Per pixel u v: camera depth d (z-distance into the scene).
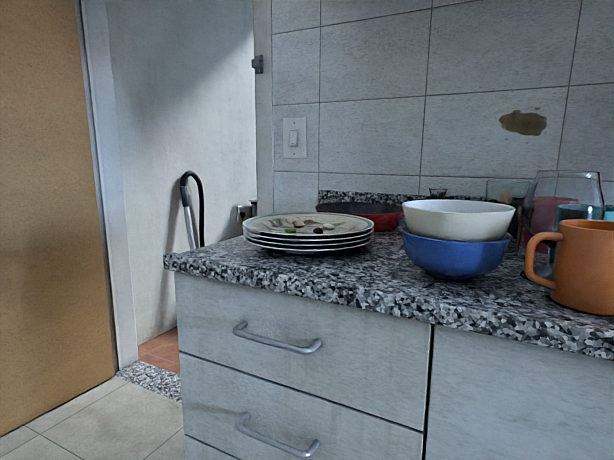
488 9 0.877
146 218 2.102
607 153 0.823
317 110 1.114
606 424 0.399
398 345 0.491
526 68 0.863
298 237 0.651
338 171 1.117
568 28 0.817
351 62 1.044
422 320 0.450
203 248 0.710
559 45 0.829
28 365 1.503
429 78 0.959
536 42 0.847
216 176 2.561
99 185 1.710
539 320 0.395
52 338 1.568
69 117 1.533
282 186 1.215
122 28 1.874
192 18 2.250
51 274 1.537
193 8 2.250
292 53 1.121
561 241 0.446
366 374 0.521
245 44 2.690
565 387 0.410
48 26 1.440
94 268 1.686
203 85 2.377
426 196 0.994
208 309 0.642
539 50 0.846
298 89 1.131
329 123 1.104
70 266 1.597
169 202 2.231
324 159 1.131
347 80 1.058
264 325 0.591
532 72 0.859
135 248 2.059
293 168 1.185
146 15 1.983
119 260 1.836
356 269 0.587
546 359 0.414
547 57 0.842
